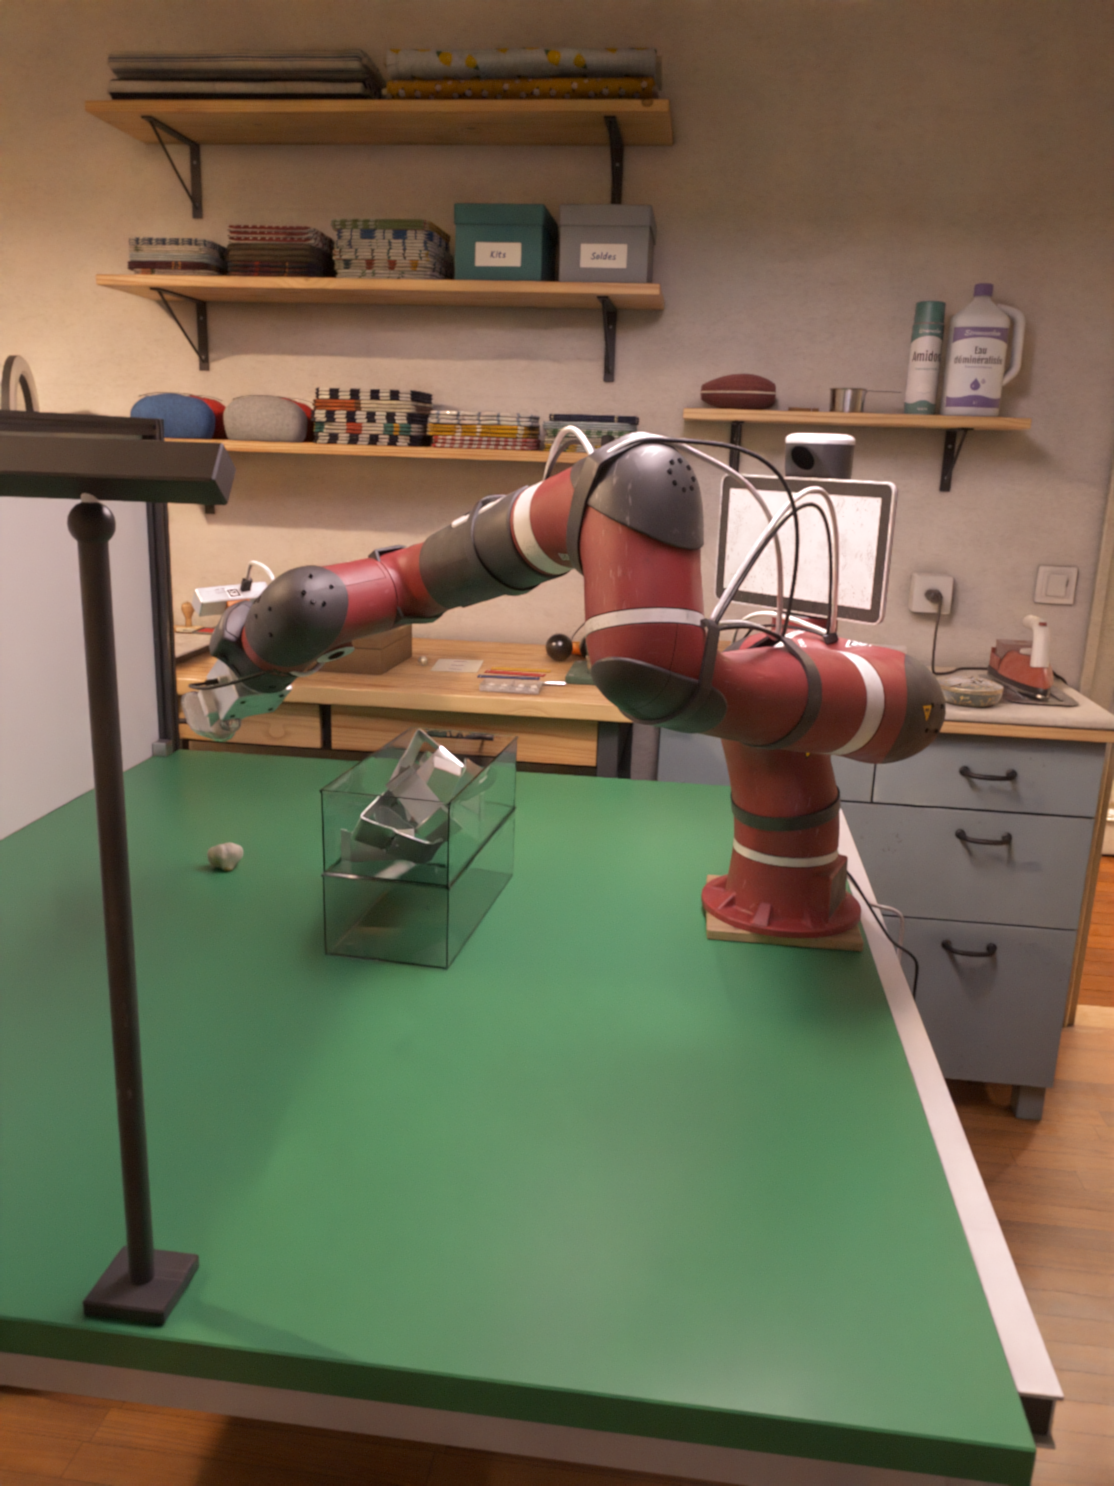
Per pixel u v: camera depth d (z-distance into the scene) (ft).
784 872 4.730
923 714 3.920
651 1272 2.818
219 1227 2.927
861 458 8.571
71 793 6.244
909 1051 3.927
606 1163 3.241
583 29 8.111
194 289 8.188
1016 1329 2.687
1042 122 7.890
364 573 4.077
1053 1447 2.532
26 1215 2.947
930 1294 2.776
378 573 4.105
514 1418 2.496
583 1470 5.178
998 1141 7.783
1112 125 7.841
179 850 5.557
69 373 9.180
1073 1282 6.468
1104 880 12.722
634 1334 2.619
